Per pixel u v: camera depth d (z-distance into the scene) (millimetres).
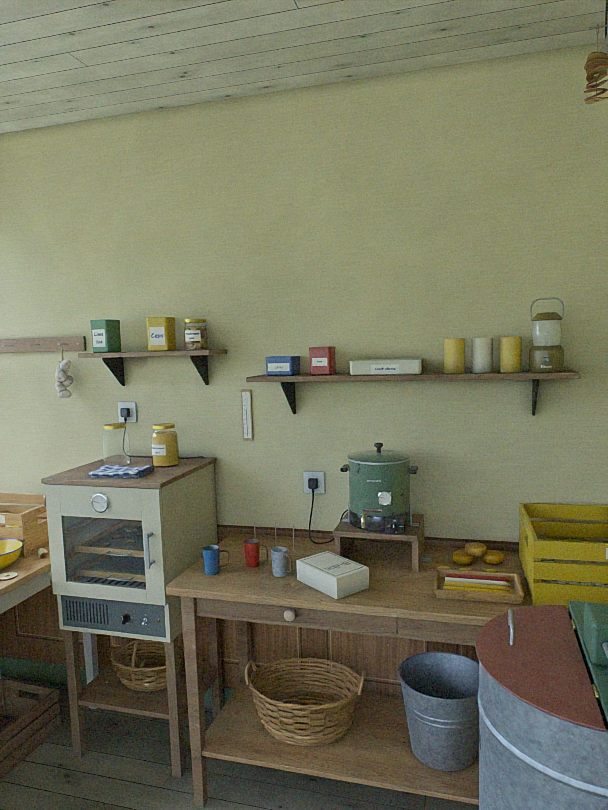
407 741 2012
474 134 2023
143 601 2065
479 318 2085
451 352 1996
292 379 2100
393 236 2134
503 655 1103
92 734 2410
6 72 1976
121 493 2040
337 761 1927
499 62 1978
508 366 1952
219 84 2117
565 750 932
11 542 2299
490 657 1097
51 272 2538
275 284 2274
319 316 2241
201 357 2334
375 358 2201
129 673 2280
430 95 2047
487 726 1074
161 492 2020
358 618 1788
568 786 934
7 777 2182
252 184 2254
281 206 2233
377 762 1917
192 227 2340
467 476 2157
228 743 2029
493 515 2148
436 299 2118
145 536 1988
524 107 1972
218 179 2289
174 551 2104
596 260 1965
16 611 2795
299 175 2202
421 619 1687
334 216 2183
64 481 2093
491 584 1805
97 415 2555
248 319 2319
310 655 2407
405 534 1954
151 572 2043
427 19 1726
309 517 2342
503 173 2012
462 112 2026
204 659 2545
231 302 2330
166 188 2351
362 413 2237
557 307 2013
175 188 2341
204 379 2359
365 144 2125
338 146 2151
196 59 1926
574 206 1965
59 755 2292
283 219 2237
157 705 2201
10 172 2538
